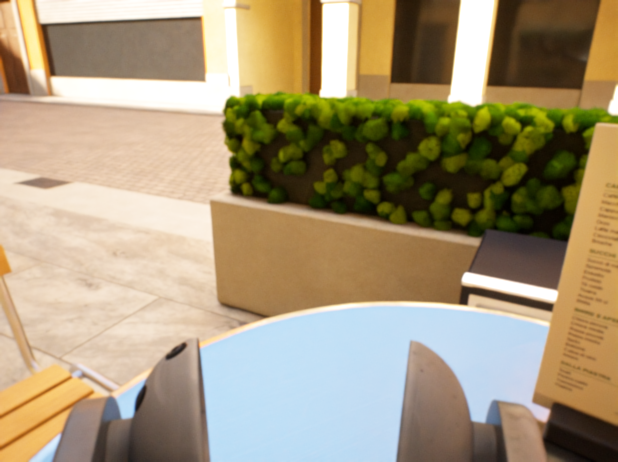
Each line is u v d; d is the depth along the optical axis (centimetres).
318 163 158.7
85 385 77.7
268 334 43.7
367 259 152.2
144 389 7.7
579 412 31.8
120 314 183.6
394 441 31.5
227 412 34.0
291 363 39.6
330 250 157.6
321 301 166.7
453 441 7.0
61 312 184.5
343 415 33.8
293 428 32.6
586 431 30.1
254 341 42.6
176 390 7.2
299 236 161.6
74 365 85.1
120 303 191.9
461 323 45.9
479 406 34.8
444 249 138.9
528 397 35.8
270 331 44.2
